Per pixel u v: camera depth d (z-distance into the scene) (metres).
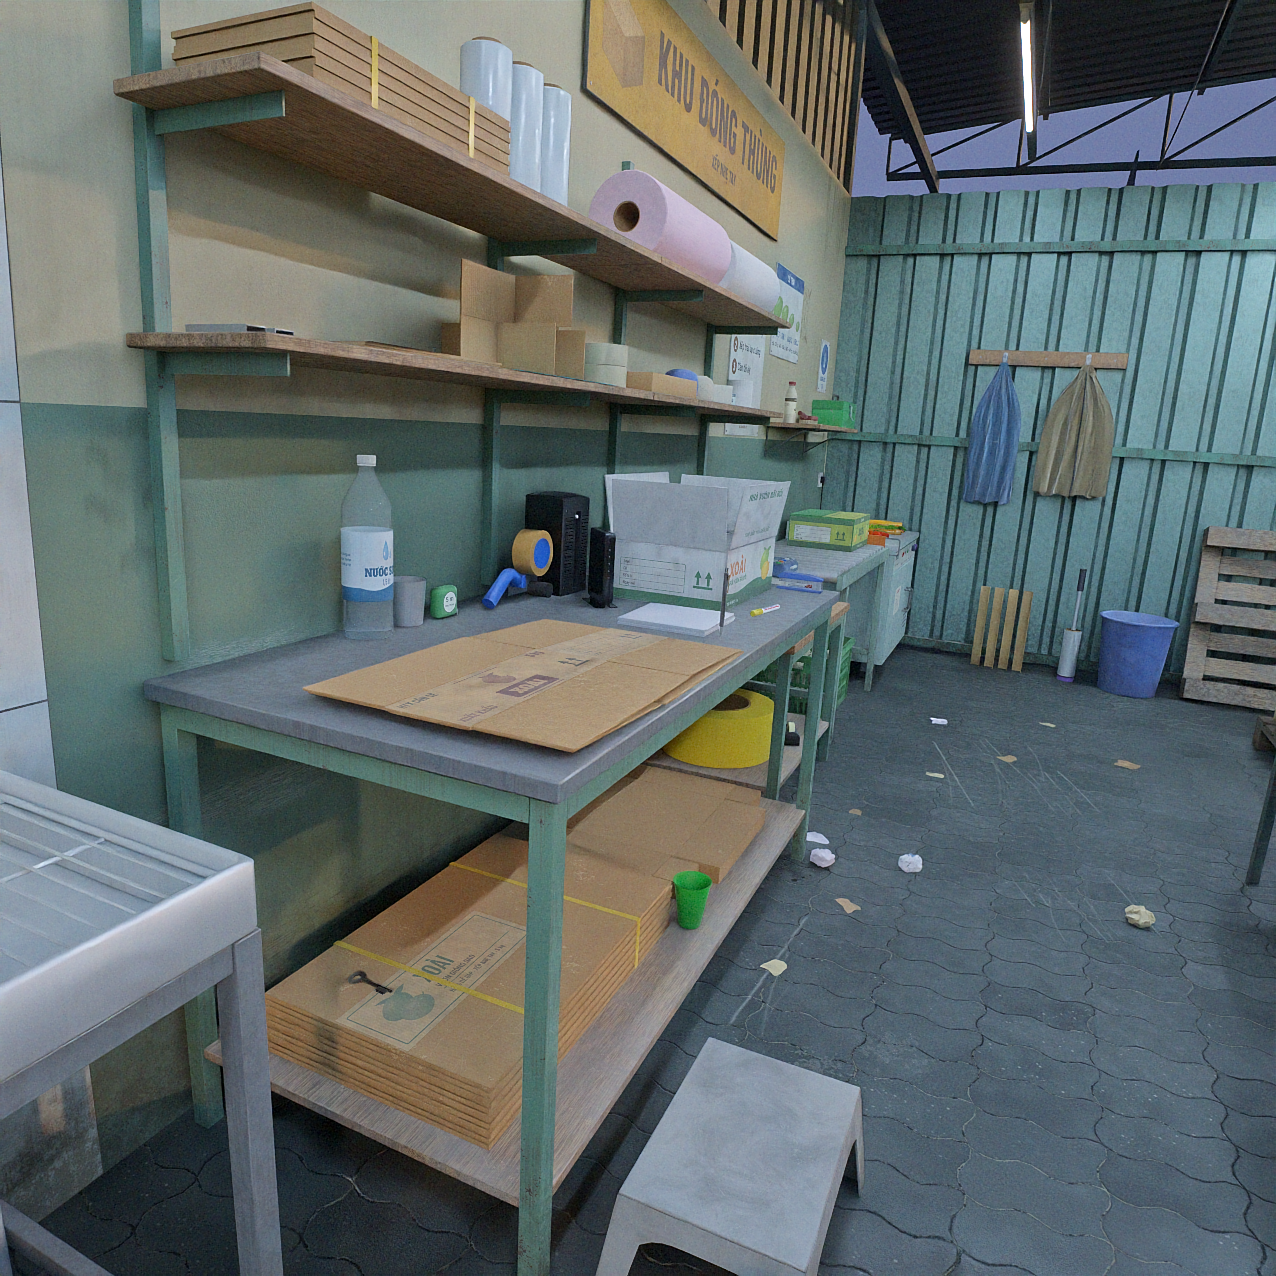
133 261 1.212
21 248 1.075
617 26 2.289
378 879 1.921
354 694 1.219
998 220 4.716
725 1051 1.457
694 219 2.309
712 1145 1.258
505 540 2.196
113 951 0.644
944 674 4.782
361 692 1.230
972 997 1.961
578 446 2.470
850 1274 1.279
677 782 2.572
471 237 1.897
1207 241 4.314
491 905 1.739
